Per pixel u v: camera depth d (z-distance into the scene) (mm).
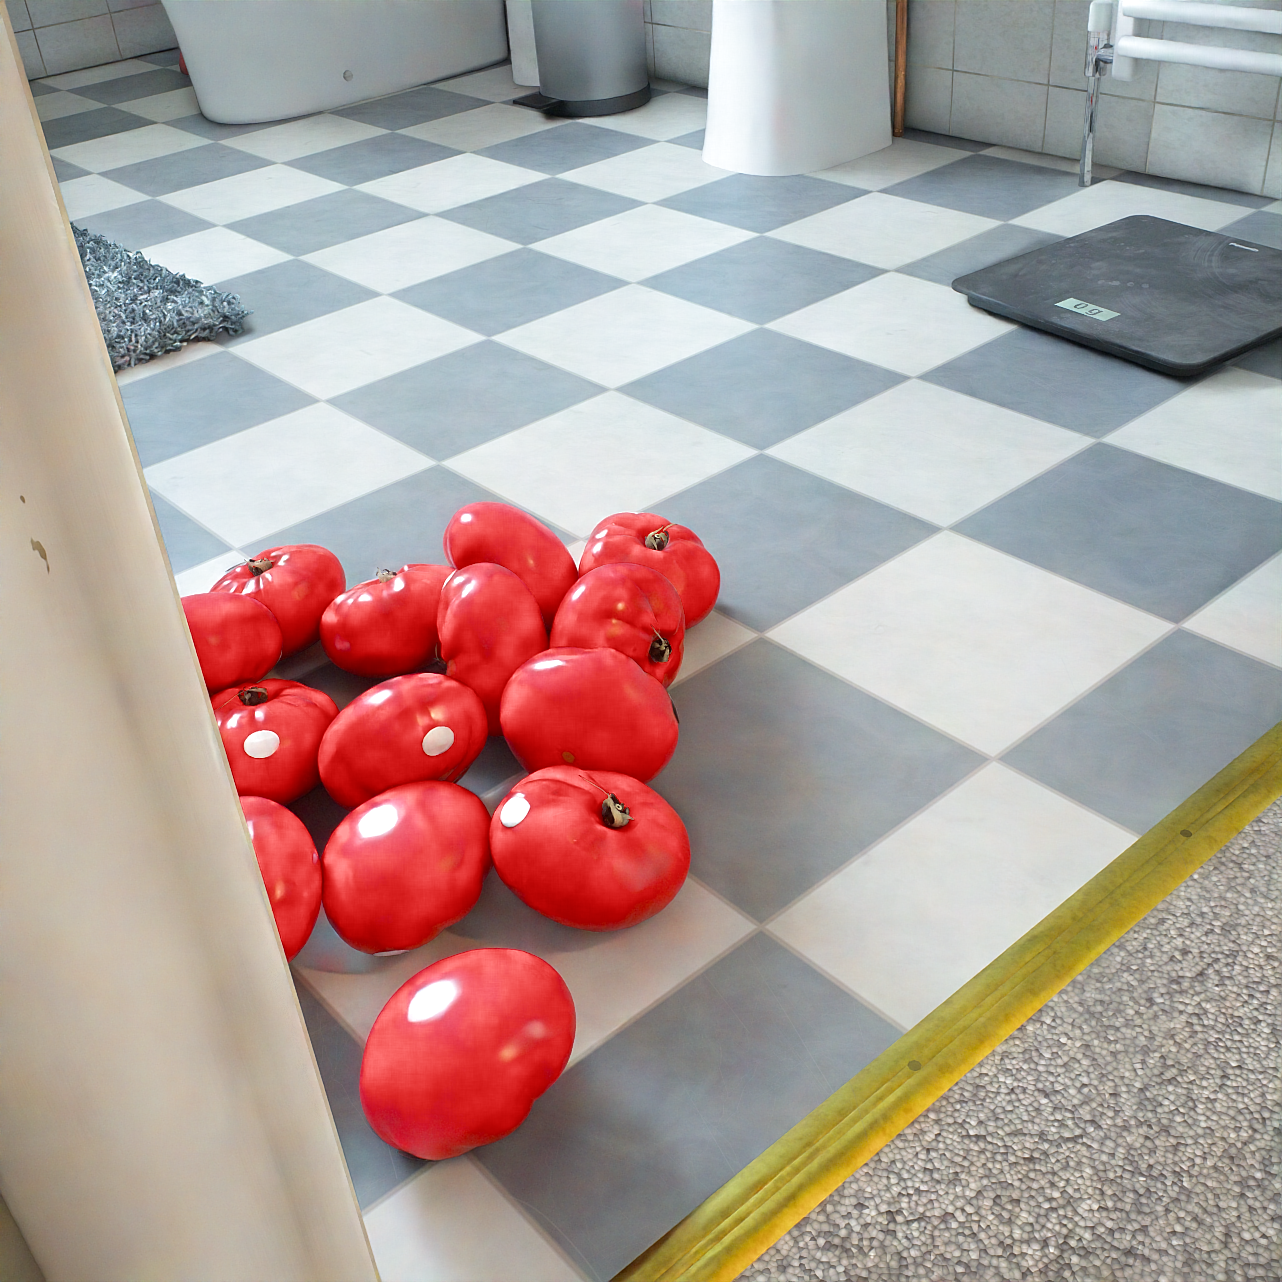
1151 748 886
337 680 1013
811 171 1910
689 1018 738
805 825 852
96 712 264
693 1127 683
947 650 988
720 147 1950
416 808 775
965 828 839
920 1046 707
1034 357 1373
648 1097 699
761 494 1190
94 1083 284
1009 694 942
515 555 981
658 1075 709
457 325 1552
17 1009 266
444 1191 664
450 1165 675
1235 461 1176
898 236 1679
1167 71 1717
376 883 748
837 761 899
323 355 1510
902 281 1561
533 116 2256
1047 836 829
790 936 779
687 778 896
